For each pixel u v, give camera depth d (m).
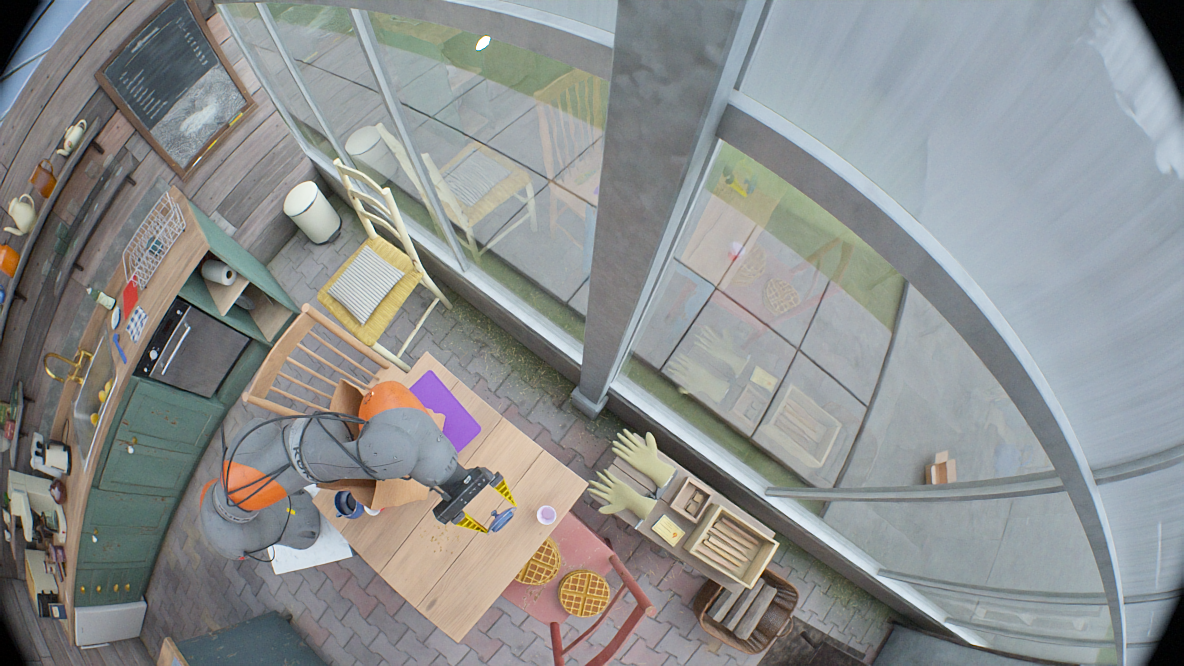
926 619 1.261
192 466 1.537
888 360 2.041
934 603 1.251
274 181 1.760
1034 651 1.146
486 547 1.005
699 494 1.357
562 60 0.385
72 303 0.739
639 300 0.652
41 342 0.549
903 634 1.354
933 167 2.726
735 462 1.500
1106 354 2.283
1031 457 1.824
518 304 1.637
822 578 1.635
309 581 1.523
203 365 1.429
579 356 1.578
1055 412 0.227
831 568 1.651
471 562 0.988
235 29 0.960
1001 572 1.534
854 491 0.894
